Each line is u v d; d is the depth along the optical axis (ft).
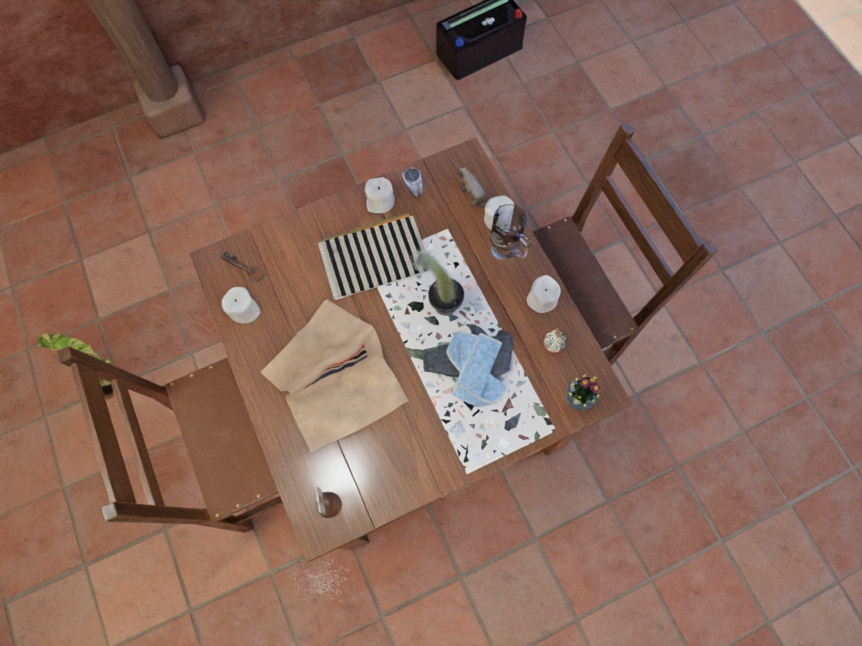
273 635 6.828
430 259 4.887
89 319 8.072
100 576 7.030
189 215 8.583
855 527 7.181
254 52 9.386
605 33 9.618
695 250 5.255
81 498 7.320
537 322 5.415
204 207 8.615
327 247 5.611
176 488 7.357
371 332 5.289
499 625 6.860
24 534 7.181
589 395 4.867
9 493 7.336
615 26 9.664
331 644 6.800
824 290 8.177
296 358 5.254
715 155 8.884
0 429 7.592
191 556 7.104
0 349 7.938
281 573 7.045
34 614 6.895
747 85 9.287
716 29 9.646
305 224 5.739
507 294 5.502
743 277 8.242
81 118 9.033
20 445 7.526
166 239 8.451
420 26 9.672
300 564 7.076
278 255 5.635
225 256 5.607
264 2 8.722
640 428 7.580
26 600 6.943
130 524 7.221
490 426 5.108
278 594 6.978
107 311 8.105
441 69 9.400
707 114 9.110
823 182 8.725
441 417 5.134
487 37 8.885
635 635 6.819
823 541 7.133
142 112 9.154
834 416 7.617
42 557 7.097
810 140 8.961
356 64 9.426
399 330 5.386
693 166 8.815
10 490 7.347
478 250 5.645
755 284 8.208
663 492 7.329
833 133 9.004
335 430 5.079
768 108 9.157
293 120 9.088
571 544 7.139
